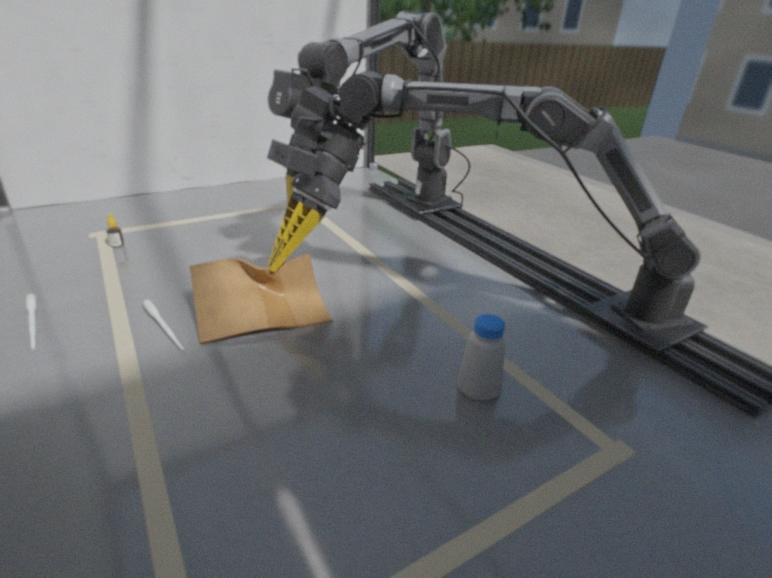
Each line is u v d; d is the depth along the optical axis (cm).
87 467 52.1
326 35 133.8
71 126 112.4
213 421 58.7
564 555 45.9
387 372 68.2
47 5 101.0
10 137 107.9
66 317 76.4
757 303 255.4
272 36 126.5
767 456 57.9
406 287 89.8
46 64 105.2
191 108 124.1
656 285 73.9
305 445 56.1
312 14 129.7
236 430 57.6
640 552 46.5
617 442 58.7
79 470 51.7
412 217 121.2
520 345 75.4
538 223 342.5
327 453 55.2
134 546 44.8
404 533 47.1
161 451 54.4
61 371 65.3
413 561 44.8
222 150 132.8
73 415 58.5
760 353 215.5
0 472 51.1
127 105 117.0
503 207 368.5
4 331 72.5
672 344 73.2
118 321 76.0
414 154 119.4
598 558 45.8
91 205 118.4
